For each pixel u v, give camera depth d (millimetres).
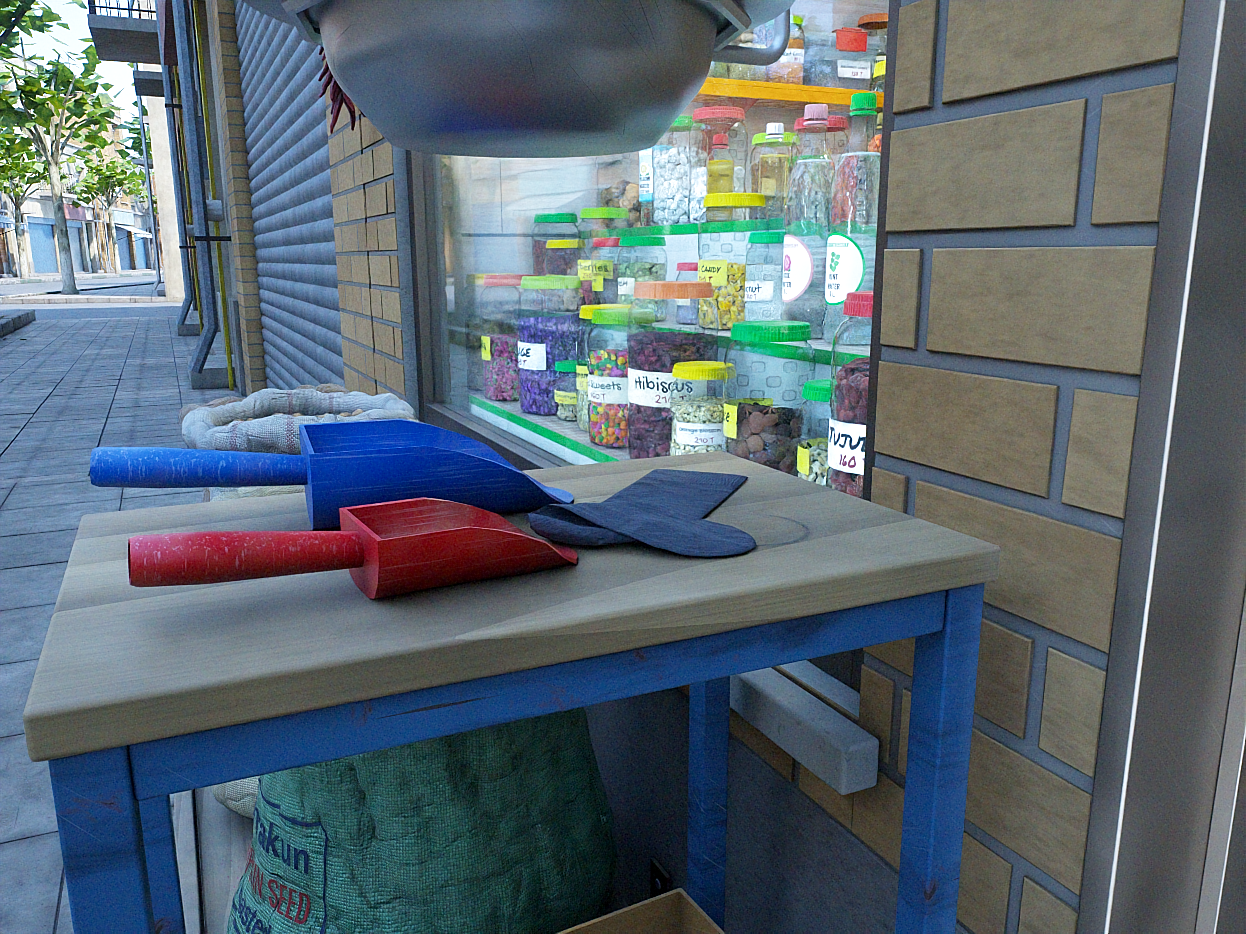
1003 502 579
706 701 775
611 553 502
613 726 1162
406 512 481
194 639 391
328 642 387
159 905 622
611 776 1184
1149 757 521
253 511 588
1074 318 518
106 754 347
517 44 390
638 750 1101
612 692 435
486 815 817
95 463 508
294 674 365
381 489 527
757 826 874
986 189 564
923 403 629
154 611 422
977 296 578
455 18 387
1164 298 469
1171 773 532
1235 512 509
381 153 2013
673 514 549
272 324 5289
